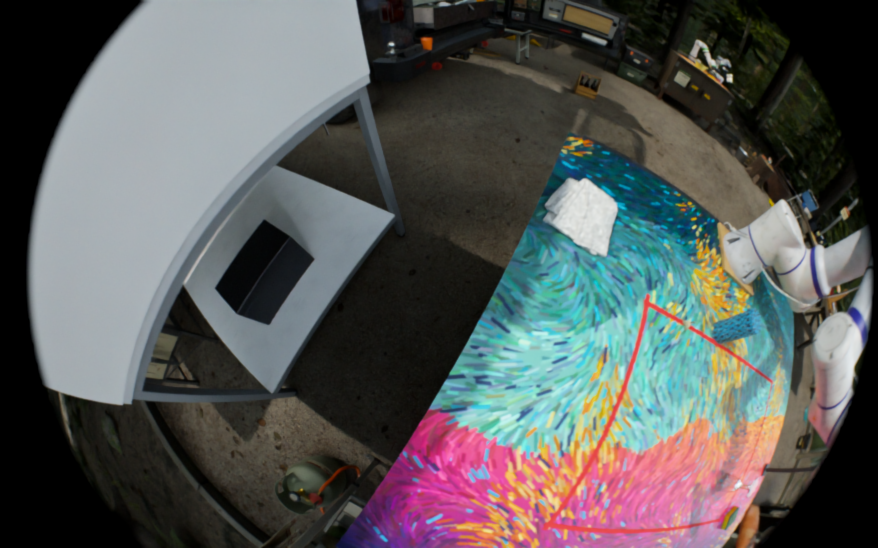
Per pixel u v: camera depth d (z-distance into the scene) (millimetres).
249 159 385
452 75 2149
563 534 278
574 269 497
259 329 934
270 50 258
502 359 431
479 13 1250
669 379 398
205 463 778
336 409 1022
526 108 1889
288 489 648
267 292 863
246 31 183
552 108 1917
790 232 240
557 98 2012
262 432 938
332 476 711
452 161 1587
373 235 1106
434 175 1537
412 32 1078
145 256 238
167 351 731
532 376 419
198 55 142
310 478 687
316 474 710
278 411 995
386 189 975
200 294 988
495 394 408
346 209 1164
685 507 242
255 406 991
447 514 315
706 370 395
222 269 1045
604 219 505
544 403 399
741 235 446
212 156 301
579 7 1036
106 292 156
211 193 340
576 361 426
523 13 1308
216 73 201
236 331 924
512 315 462
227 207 404
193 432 852
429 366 1113
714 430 326
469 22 1414
